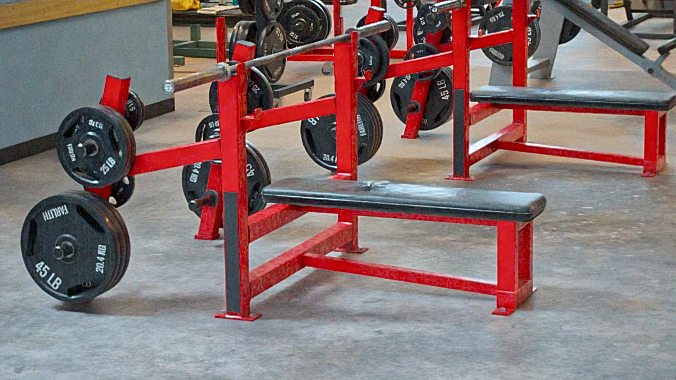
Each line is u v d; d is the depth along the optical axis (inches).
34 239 259.63
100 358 233.33
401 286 269.97
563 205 330.13
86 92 415.37
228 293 251.50
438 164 375.45
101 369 228.30
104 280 253.54
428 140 407.04
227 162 247.25
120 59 430.27
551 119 436.46
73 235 254.43
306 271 280.54
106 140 251.01
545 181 354.42
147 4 441.83
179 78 229.57
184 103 473.60
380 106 462.97
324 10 538.48
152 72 446.93
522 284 258.86
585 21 482.00
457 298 262.23
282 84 463.76
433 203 256.12
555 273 276.96
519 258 261.65
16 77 385.43
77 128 254.42
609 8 741.72
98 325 249.82
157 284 273.33
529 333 242.63
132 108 256.09
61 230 255.12
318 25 532.64
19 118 387.75
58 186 356.16
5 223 320.67
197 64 562.13
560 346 236.05
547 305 257.48
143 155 252.77
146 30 442.26
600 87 494.37
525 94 367.91
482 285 260.38
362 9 753.55
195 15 573.59
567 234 305.06
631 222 314.20
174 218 323.07
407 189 263.45
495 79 473.25
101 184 252.65
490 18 464.75
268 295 265.55
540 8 514.01
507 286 254.10
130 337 243.34
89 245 253.63
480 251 292.95
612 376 222.25
